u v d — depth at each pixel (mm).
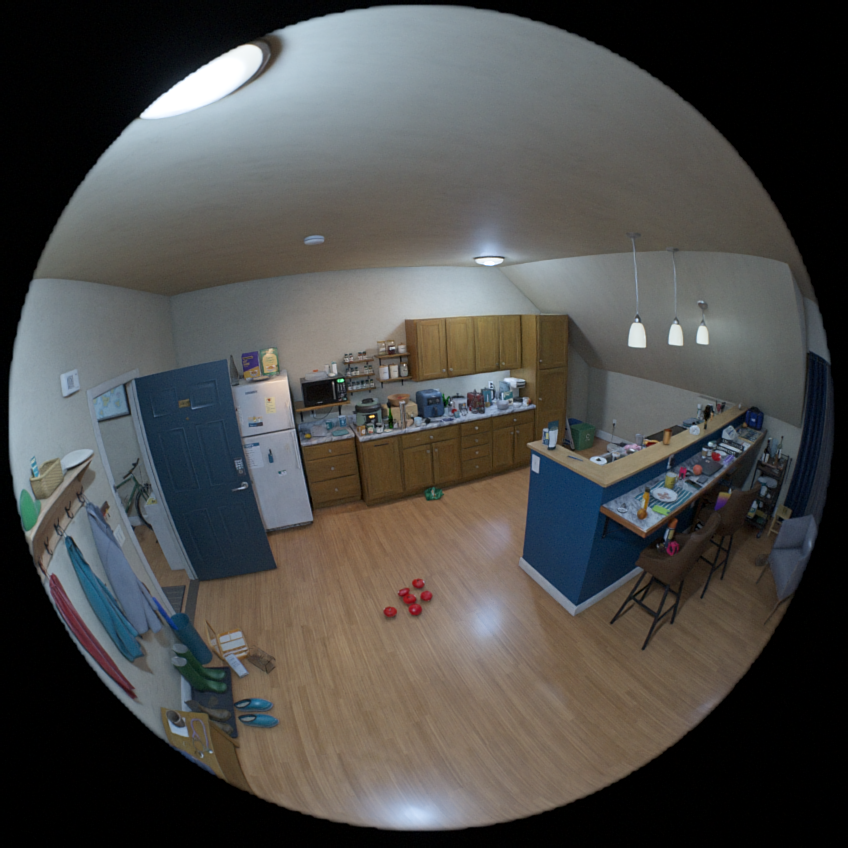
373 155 949
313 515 4145
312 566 3224
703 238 1588
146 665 1215
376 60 418
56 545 818
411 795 1050
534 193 1381
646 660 1746
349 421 4512
